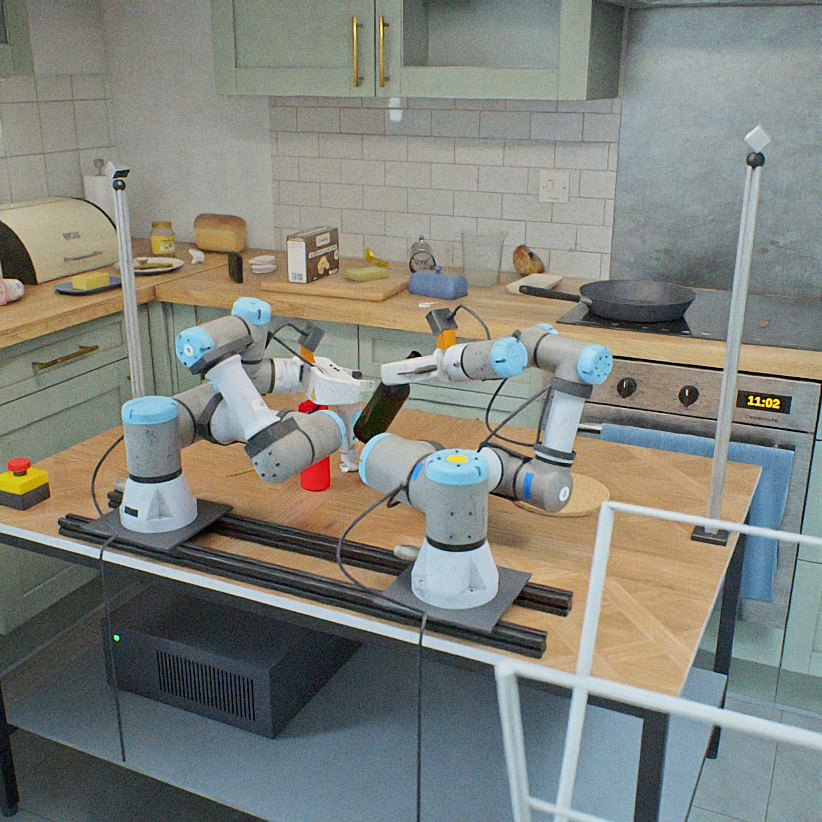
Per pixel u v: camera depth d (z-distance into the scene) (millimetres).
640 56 2550
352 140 2960
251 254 3121
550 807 879
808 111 2428
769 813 2059
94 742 1918
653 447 2148
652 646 1381
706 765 2200
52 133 3071
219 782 1812
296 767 1852
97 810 2060
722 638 2117
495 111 2752
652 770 1320
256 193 3165
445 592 1399
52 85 3043
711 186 2576
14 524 1739
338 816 1731
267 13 2607
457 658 1405
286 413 1632
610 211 2705
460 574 1397
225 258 3055
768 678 2386
